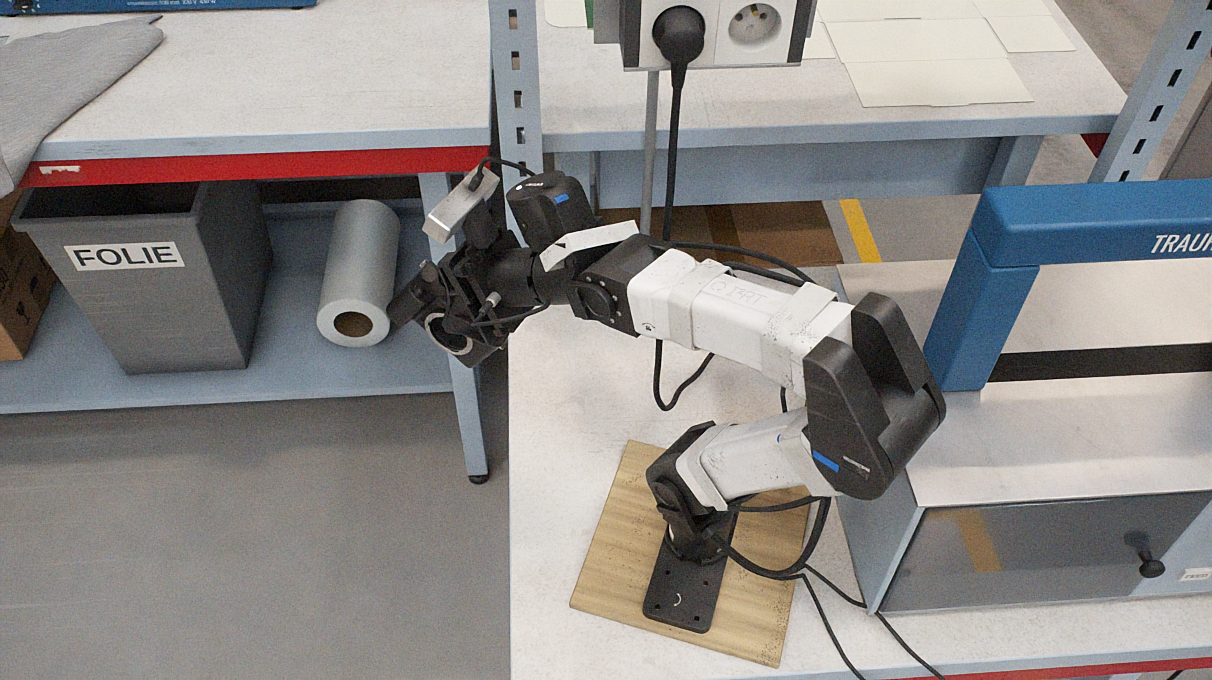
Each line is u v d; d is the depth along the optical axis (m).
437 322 1.039
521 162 1.202
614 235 0.852
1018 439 0.871
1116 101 1.263
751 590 0.989
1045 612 0.989
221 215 1.741
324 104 1.237
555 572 1.013
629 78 1.286
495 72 1.074
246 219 1.905
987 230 0.789
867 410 0.673
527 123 1.127
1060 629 0.976
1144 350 0.947
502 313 0.939
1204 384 0.918
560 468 1.101
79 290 1.694
